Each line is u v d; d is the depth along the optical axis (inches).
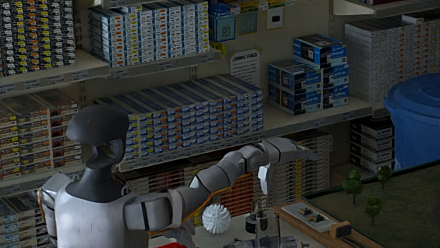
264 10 189.53
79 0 170.64
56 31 162.83
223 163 107.37
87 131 97.84
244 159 108.75
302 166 190.37
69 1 162.59
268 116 187.96
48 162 166.45
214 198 104.46
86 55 170.08
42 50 162.59
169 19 171.61
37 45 161.97
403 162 176.05
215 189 104.47
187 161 180.81
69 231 102.13
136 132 169.80
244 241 111.99
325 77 189.07
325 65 188.54
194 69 185.50
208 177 104.53
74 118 99.02
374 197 119.38
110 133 98.69
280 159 111.46
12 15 158.73
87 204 100.24
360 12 189.83
